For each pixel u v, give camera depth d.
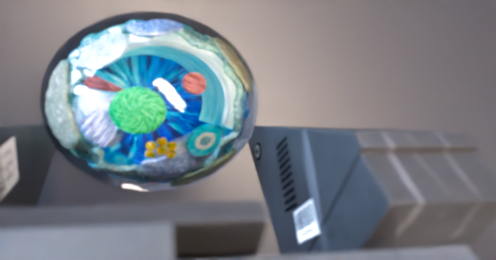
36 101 0.185
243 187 0.218
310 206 0.104
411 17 0.239
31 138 0.129
